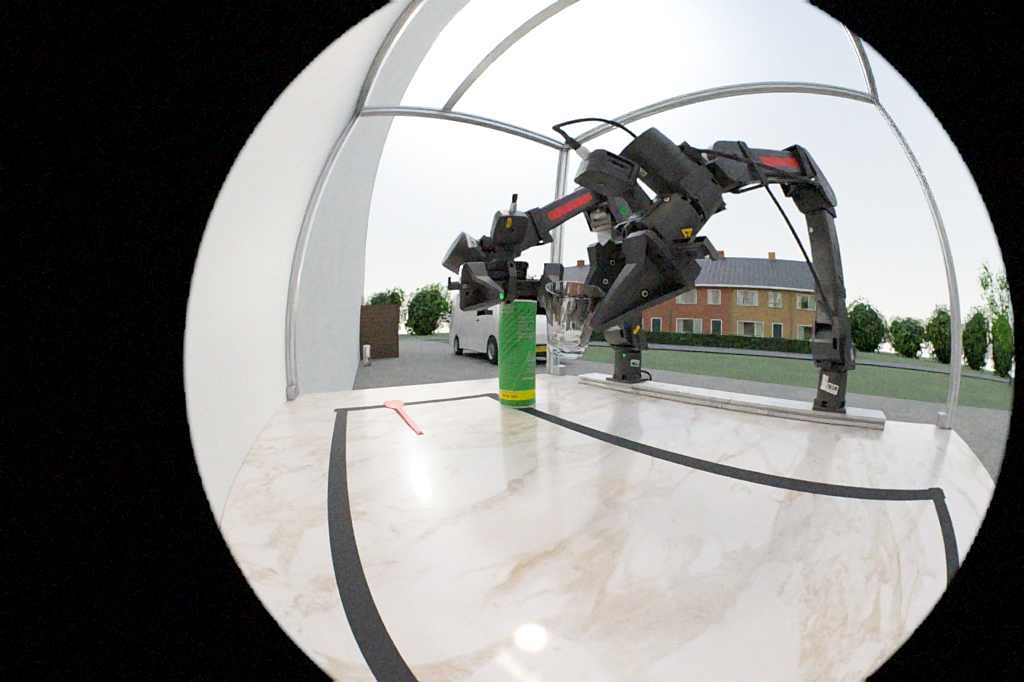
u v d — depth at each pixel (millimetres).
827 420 376
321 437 235
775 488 217
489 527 173
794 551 125
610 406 543
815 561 106
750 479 243
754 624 75
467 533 160
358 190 1475
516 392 503
